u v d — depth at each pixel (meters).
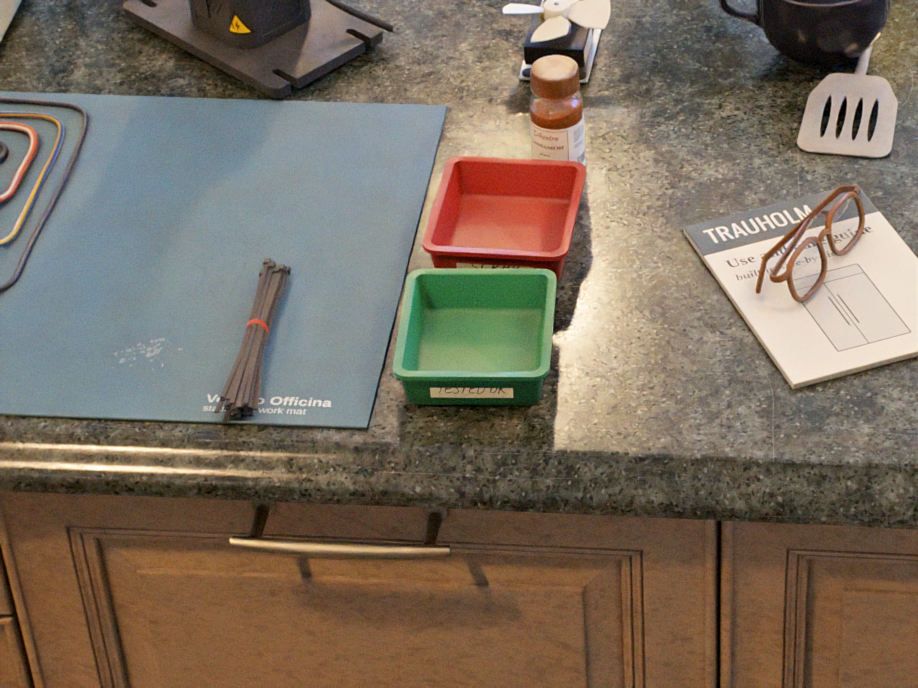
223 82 2.118
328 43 2.132
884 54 2.116
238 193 1.984
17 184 1.994
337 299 1.870
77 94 2.105
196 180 2.000
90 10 2.217
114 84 2.121
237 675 1.919
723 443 1.730
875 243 1.897
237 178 2.000
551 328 1.780
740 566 1.793
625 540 1.785
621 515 1.727
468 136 2.042
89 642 1.908
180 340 1.838
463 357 1.810
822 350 1.798
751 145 2.017
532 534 1.791
